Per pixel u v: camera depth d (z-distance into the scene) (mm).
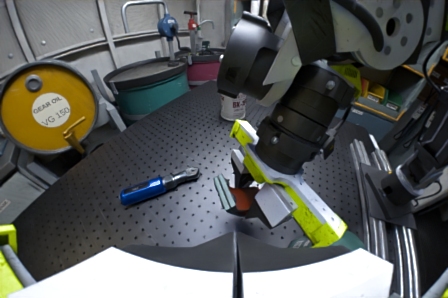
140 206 248
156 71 747
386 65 51
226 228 235
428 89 484
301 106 92
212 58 1009
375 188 231
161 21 626
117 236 183
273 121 114
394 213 169
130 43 871
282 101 108
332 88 71
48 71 219
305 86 85
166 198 275
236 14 814
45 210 154
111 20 634
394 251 135
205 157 384
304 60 63
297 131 96
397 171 197
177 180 289
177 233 216
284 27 101
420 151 134
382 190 215
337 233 61
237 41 71
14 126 146
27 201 185
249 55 73
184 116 543
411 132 753
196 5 1156
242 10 883
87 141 747
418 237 448
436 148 100
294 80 92
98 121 507
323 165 367
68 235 142
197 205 271
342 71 81
